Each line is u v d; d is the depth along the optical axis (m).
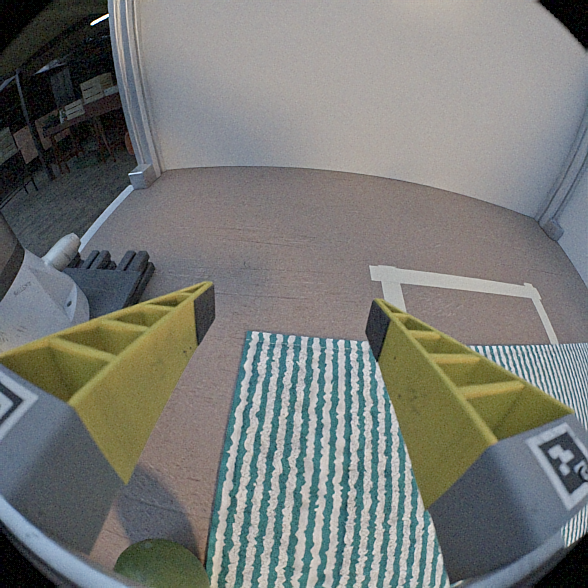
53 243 1.624
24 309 0.108
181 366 0.077
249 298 0.244
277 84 0.313
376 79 0.291
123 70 0.239
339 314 0.237
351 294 0.252
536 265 0.309
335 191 0.383
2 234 0.088
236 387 0.185
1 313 0.090
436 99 0.295
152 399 0.057
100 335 0.059
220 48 0.259
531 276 0.290
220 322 0.226
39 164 3.549
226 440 0.158
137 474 0.134
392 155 0.396
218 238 0.300
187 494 0.132
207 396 0.182
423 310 0.242
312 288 0.255
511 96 0.241
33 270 0.122
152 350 0.058
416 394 0.060
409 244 0.309
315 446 0.159
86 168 2.774
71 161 3.219
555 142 0.267
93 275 0.209
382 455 0.153
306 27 0.232
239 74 0.298
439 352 0.074
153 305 0.075
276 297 0.246
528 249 0.336
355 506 0.130
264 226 0.317
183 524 0.116
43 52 0.983
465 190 0.423
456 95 0.279
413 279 0.269
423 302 0.249
